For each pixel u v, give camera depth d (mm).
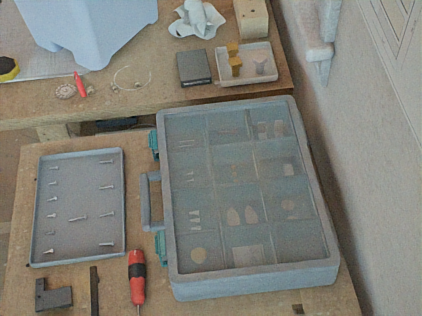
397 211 805
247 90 1311
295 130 1124
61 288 1032
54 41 1367
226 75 1339
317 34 1027
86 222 1121
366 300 1040
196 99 1308
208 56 1388
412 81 689
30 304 1032
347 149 1017
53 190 1172
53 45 1399
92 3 1227
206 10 1412
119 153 1219
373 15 796
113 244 1080
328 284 1007
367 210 948
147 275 1048
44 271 1068
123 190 1145
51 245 1095
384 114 803
